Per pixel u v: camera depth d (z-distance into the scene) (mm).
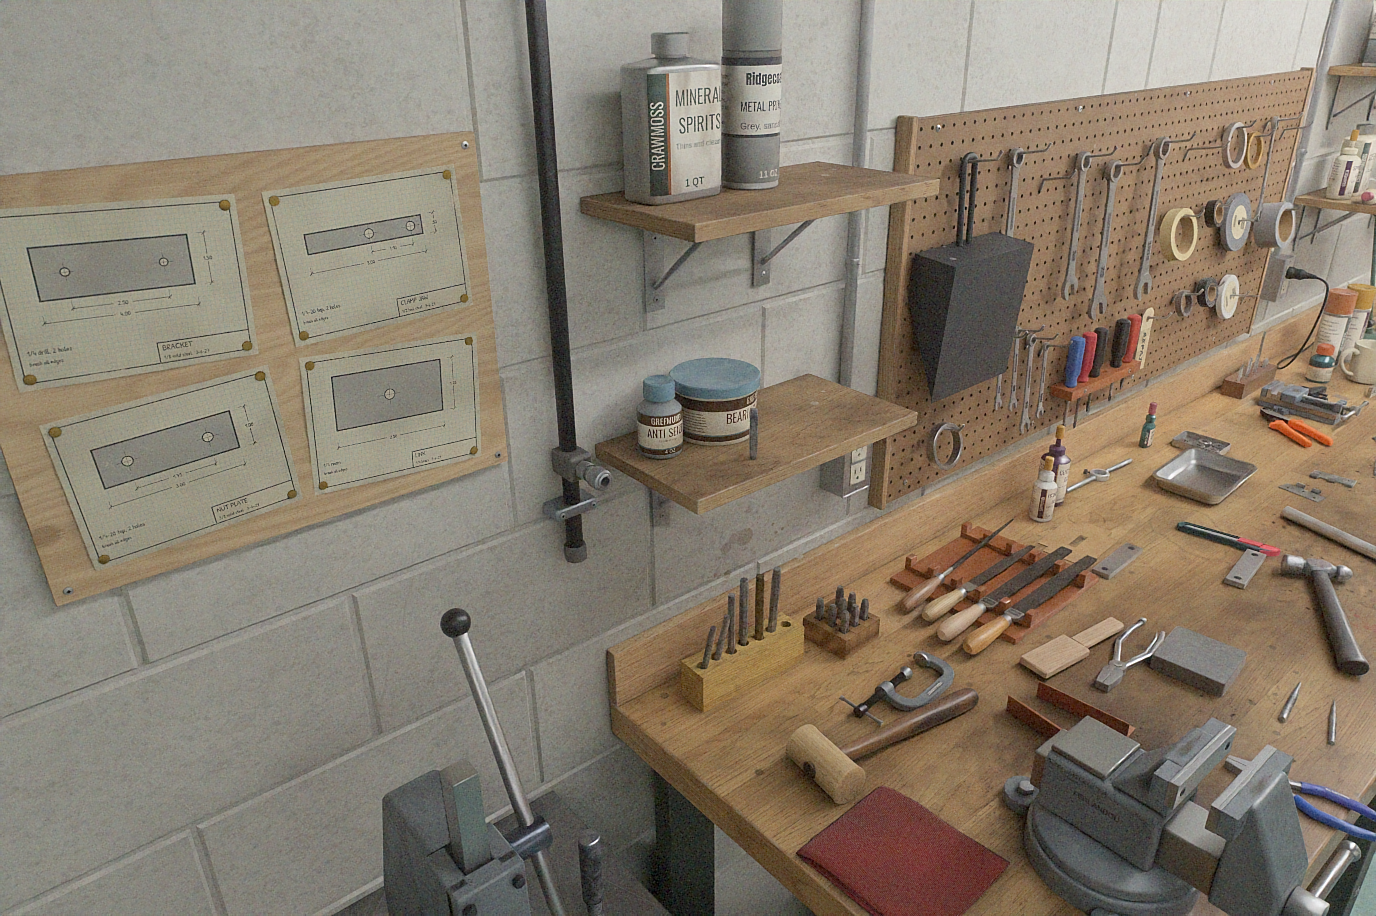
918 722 1266
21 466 785
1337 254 2725
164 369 829
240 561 945
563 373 1083
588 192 1065
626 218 1000
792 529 1502
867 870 1070
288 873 1100
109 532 843
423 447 1017
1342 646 1403
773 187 1090
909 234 1410
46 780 892
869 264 1416
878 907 1031
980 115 1428
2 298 739
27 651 846
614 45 1027
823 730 1293
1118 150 1716
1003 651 1444
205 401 860
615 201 1028
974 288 1427
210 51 789
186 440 861
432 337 985
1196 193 1970
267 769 1039
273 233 851
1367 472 1971
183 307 823
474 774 813
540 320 1079
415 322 967
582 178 1056
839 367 1448
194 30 777
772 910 1854
